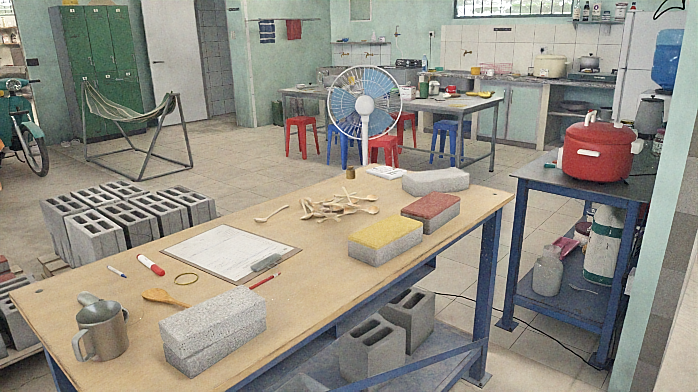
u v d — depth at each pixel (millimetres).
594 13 4965
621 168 1763
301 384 1630
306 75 7525
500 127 5620
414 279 1395
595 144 1751
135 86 6493
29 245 3196
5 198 4161
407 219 1279
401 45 6886
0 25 10279
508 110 5495
